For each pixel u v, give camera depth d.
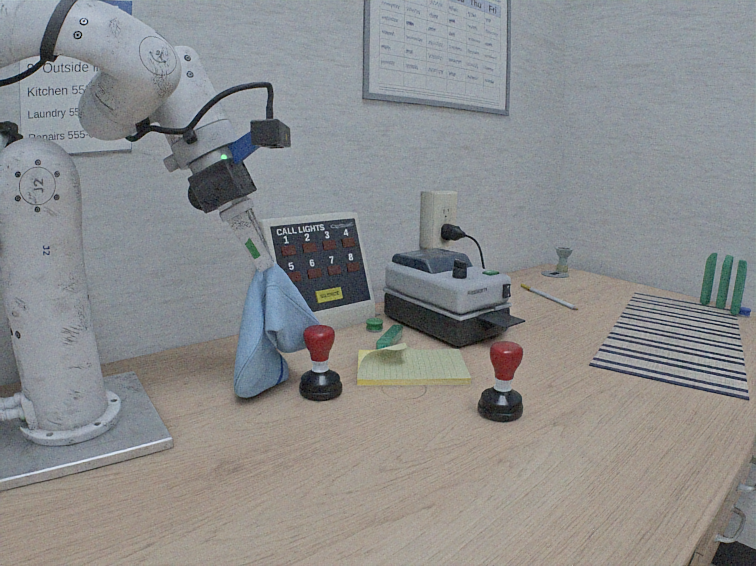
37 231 0.410
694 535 0.357
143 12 0.617
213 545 0.364
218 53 0.708
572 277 1.252
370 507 0.422
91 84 0.441
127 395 0.573
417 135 1.003
